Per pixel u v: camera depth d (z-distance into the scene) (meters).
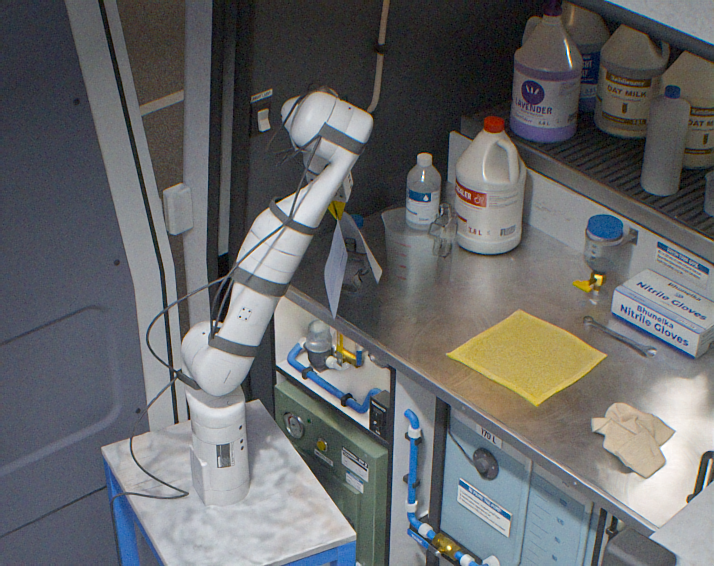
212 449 2.308
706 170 2.879
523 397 2.598
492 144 2.805
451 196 3.137
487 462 2.804
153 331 2.958
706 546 0.896
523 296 2.840
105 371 2.940
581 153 2.929
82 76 2.458
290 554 2.308
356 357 2.934
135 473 2.464
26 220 2.578
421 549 3.225
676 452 2.480
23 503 3.005
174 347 3.022
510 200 2.863
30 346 2.778
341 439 3.030
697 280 2.730
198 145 2.726
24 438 2.912
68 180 2.581
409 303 2.829
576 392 2.609
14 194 2.527
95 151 2.578
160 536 2.348
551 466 2.476
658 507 2.377
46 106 2.452
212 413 2.260
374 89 2.853
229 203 2.820
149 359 2.999
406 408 2.876
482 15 2.941
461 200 2.897
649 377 2.639
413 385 2.847
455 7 2.865
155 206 2.760
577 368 2.656
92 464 3.063
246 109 2.629
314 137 1.972
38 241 2.624
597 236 2.706
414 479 2.980
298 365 3.100
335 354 3.159
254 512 2.383
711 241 2.676
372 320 2.788
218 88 2.558
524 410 2.573
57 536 3.141
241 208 2.814
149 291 2.885
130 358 2.947
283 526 2.356
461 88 3.069
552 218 2.979
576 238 2.952
